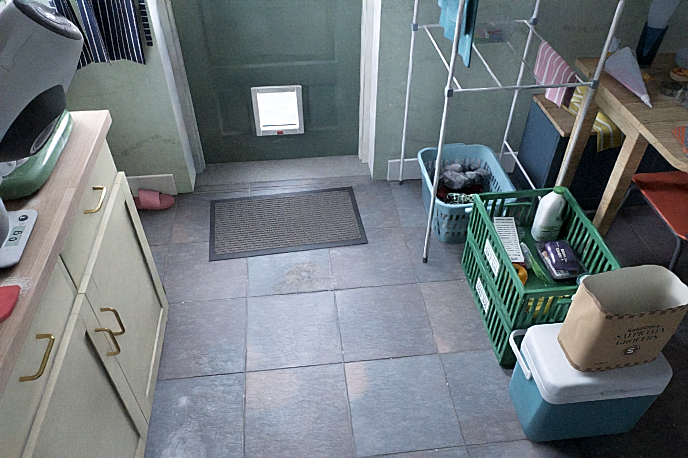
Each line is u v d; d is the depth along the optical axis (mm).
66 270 1229
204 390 1868
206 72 2506
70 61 585
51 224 1150
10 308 968
